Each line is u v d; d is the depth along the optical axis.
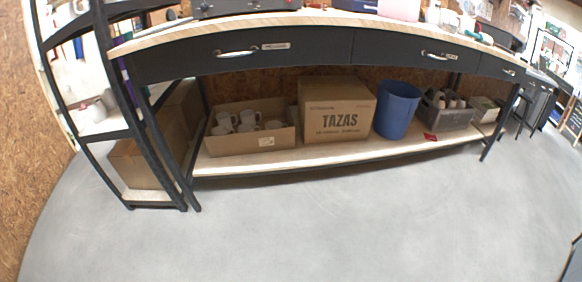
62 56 1.487
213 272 0.658
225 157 0.941
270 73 1.186
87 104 2.005
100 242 0.651
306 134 0.968
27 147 0.594
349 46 0.506
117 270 0.567
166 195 0.839
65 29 0.292
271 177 1.074
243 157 0.941
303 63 0.523
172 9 3.192
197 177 0.875
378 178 1.043
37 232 0.504
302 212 0.900
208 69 0.494
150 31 0.419
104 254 0.607
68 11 0.312
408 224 0.802
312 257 0.724
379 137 1.042
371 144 0.998
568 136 1.206
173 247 0.724
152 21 2.591
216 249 0.743
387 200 0.924
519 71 0.602
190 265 0.669
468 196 0.866
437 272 0.586
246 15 0.490
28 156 0.599
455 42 0.480
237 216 0.881
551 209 0.558
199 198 0.954
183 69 0.480
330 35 0.482
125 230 0.745
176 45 0.436
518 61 0.530
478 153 1.141
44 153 0.783
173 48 0.439
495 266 0.499
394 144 0.993
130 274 0.573
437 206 0.854
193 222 0.840
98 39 0.358
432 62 0.555
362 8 0.618
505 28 1.026
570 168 0.735
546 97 1.033
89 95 1.988
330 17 0.426
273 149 0.966
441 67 0.569
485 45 0.524
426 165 1.095
